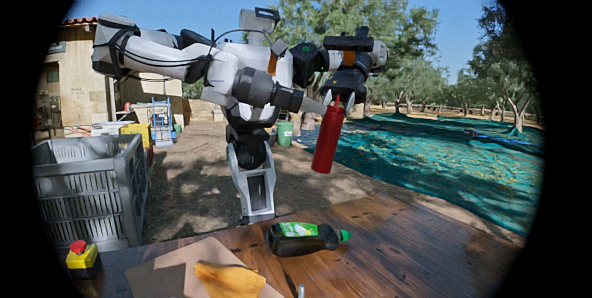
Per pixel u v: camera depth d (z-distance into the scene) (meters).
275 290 0.472
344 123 11.167
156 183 2.938
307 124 8.541
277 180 3.171
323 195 2.699
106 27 0.411
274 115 0.847
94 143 2.131
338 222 0.762
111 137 2.204
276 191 2.782
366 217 0.796
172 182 3.001
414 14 5.763
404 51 6.372
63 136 6.369
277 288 0.481
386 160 4.320
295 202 2.502
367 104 12.246
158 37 0.556
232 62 0.507
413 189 2.875
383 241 0.654
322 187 2.948
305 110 0.514
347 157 4.483
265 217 0.847
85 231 1.316
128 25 0.438
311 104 0.511
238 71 0.512
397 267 0.541
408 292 0.459
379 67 0.861
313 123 8.586
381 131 8.146
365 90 0.557
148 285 0.457
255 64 0.717
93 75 4.629
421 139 6.856
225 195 2.644
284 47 0.466
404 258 0.574
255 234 0.686
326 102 0.586
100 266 0.493
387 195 0.985
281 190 2.824
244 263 0.558
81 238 1.306
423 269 0.528
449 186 2.984
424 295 0.446
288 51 0.782
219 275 0.479
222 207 2.352
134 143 1.818
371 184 3.081
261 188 0.914
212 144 5.553
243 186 0.839
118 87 5.837
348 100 0.552
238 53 0.691
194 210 2.264
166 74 0.476
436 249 0.603
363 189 2.902
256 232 0.696
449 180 3.208
